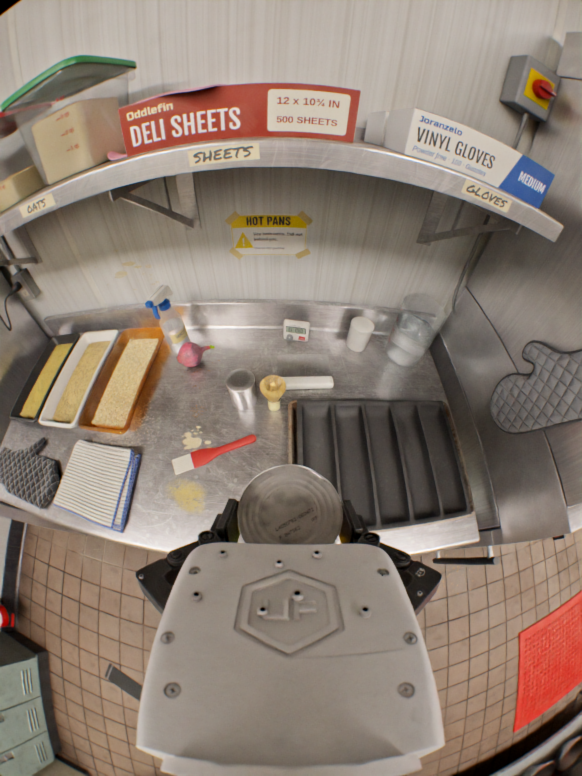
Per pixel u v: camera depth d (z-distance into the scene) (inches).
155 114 6.57
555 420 12.72
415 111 6.51
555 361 12.68
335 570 3.70
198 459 21.90
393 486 21.75
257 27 6.04
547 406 13.44
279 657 2.07
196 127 7.70
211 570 3.55
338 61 8.76
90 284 25.07
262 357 29.23
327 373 27.95
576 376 10.89
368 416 25.46
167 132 7.58
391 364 29.94
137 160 7.45
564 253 11.34
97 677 24.22
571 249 10.59
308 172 17.44
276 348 30.10
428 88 9.62
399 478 21.85
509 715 18.97
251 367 28.36
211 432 23.85
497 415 18.94
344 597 3.10
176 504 19.84
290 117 7.83
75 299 26.63
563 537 14.18
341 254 24.81
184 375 27.26
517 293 17.30
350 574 3.60
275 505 6.77
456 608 40.02
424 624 38.73
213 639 2.24
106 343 28.95
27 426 21.61
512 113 9.02
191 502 20.08
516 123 9.67
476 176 8.55
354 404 25.17
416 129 7.28
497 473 19.96
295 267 26.29
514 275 17.28
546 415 13.49
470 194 8.88
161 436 23.16
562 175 8.79
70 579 36.41
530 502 15.25
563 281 12.08
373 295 29.36
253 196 19.28
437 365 32.47
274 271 26.69
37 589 32.02
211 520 19.45
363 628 2.51
